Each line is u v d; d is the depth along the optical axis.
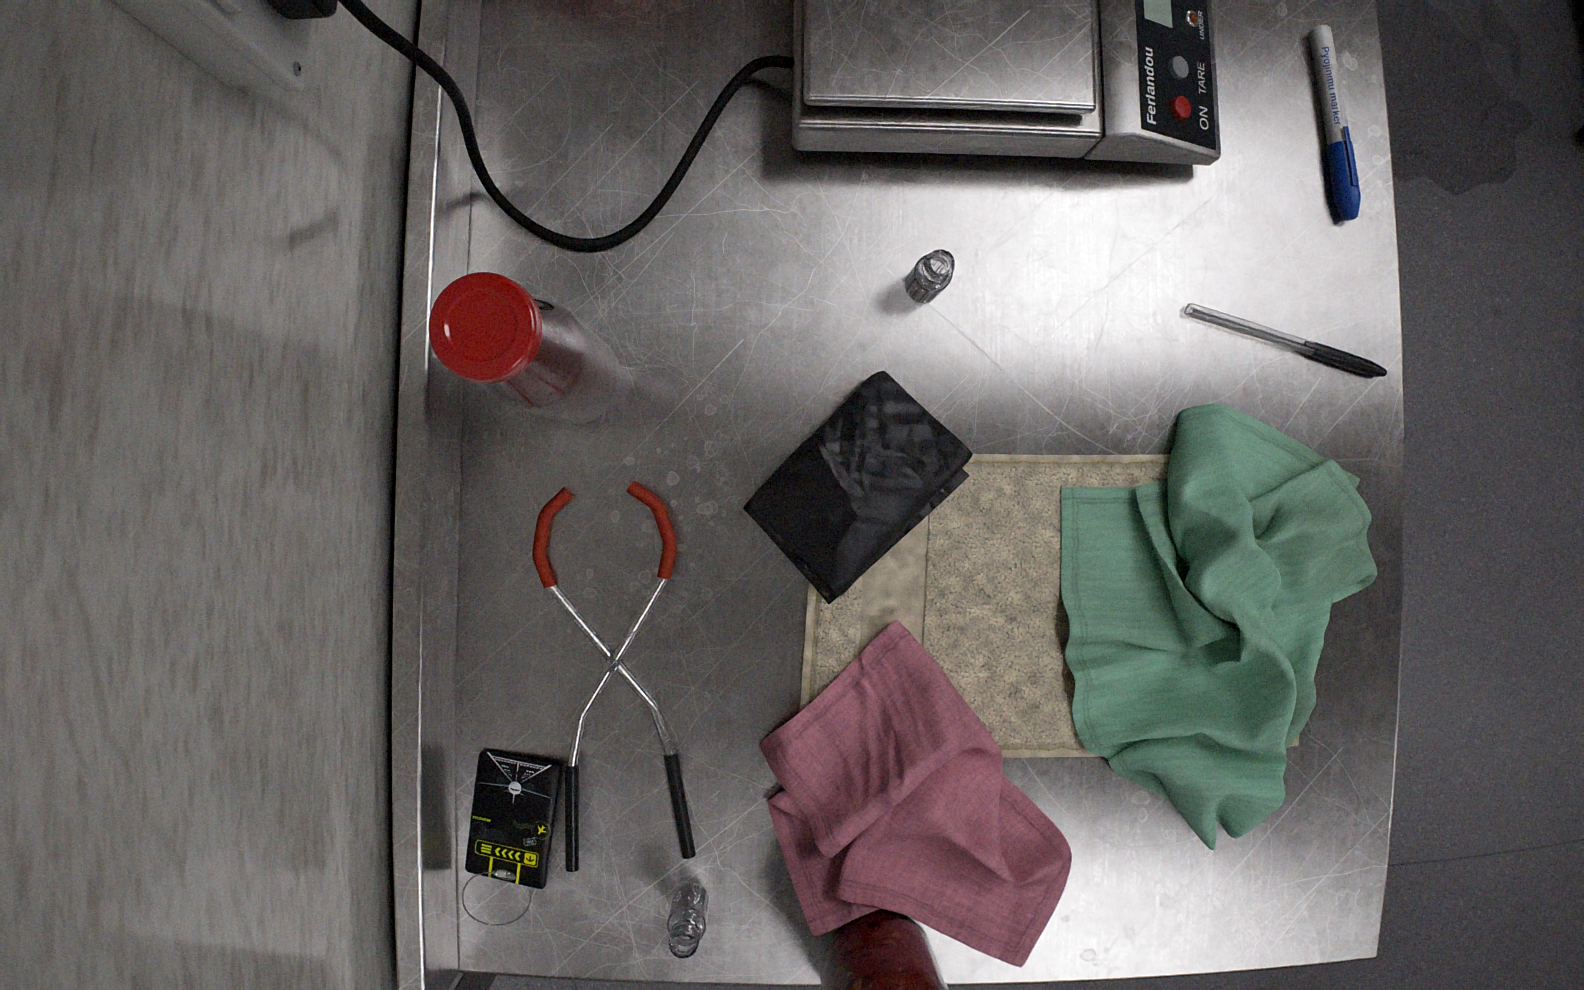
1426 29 1.474
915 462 0.522
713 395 0.548
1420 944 1.414
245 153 0.349
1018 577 0.539
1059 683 0.537
